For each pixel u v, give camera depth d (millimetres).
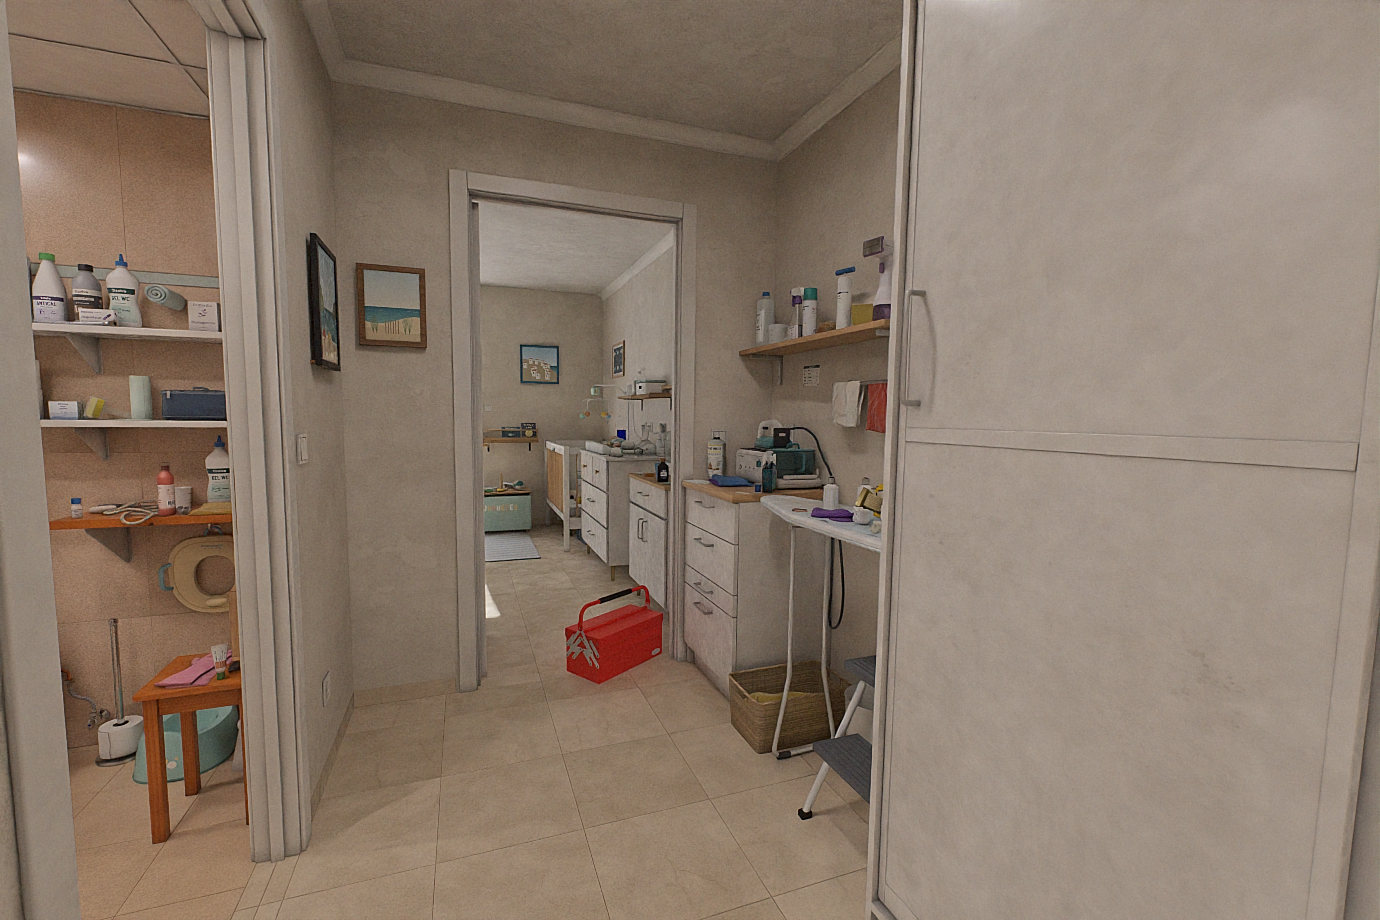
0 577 581
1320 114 631
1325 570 635
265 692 1526
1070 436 896
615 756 2071
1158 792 793
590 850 1625
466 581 2489
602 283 5808
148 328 1905
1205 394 734
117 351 2033
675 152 2660
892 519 1269
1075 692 899
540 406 6251
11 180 597
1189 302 748
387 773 1958
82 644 2068
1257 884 695
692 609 2732
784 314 2810
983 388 1047
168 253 2058
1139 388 806
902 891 1269
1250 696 697
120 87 1868
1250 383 692
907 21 1181
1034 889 971
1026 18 954
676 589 2846
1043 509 943
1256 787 694
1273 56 667
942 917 1162
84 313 1882
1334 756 628
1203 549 739
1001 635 1021
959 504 1103
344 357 2273
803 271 2647
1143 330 799
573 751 2099
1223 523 719
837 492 1951
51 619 642
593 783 1918
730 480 2561
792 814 1781
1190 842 759
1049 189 923
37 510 624
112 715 2115
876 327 1895
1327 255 628
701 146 2692
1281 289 664
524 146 2435
